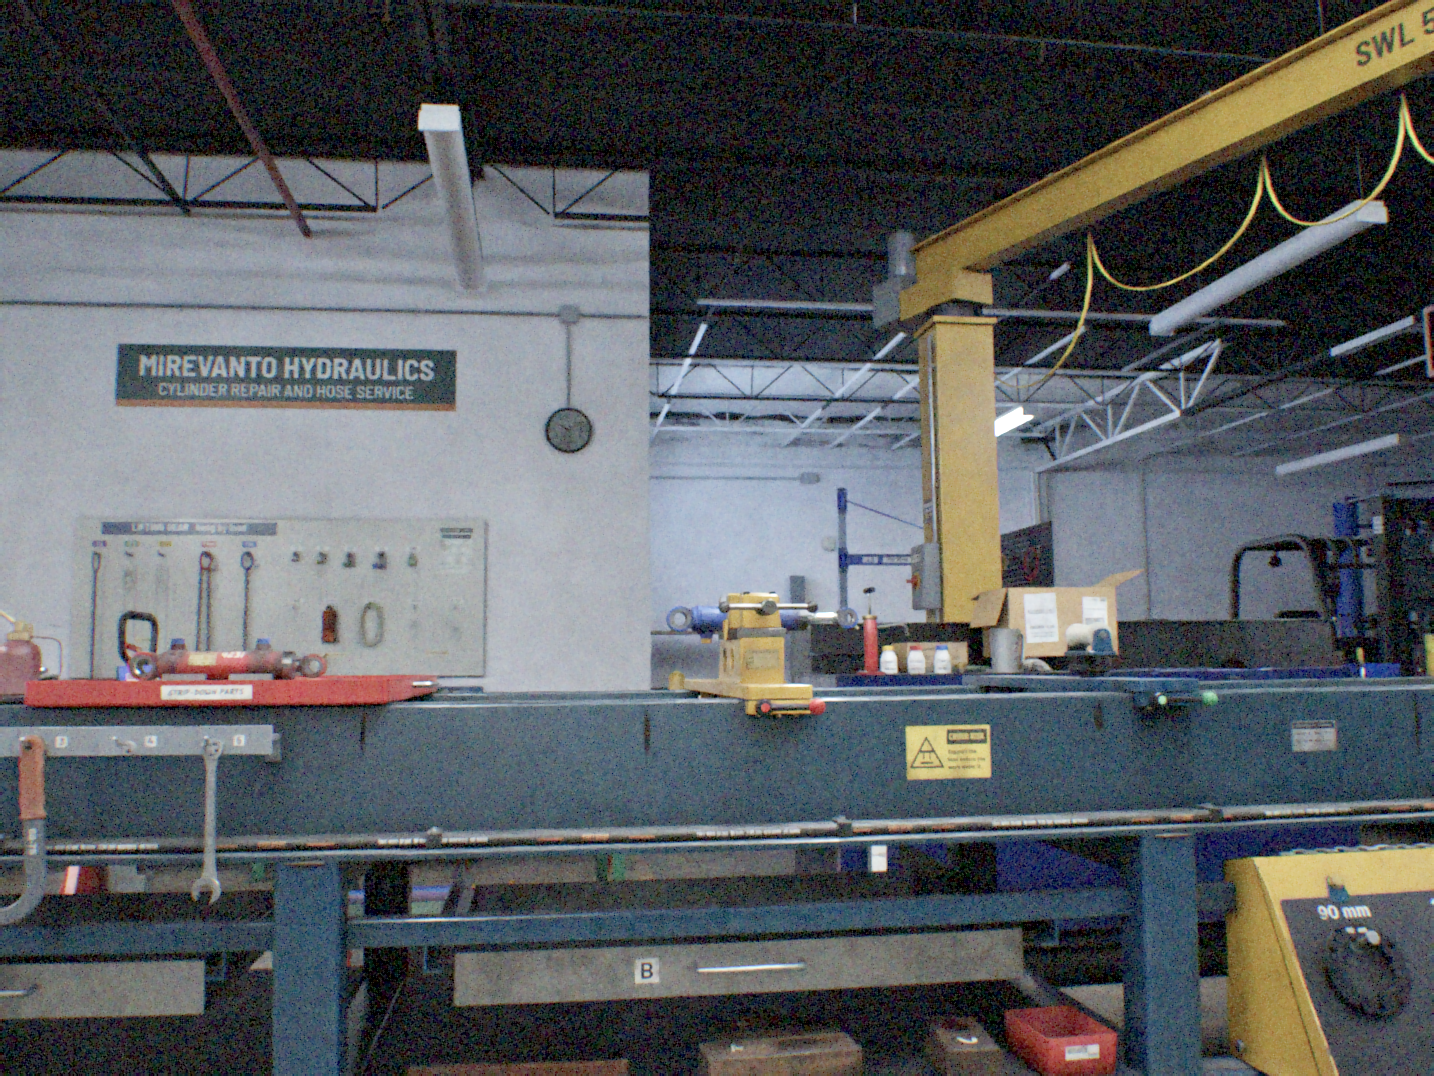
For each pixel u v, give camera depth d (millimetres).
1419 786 2176
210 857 1736
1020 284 10855
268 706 1910
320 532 7755
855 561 12745
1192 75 6982
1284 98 4364
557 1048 2167
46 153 7797
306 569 7718
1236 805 2121
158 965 1862
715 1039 2109
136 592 7554
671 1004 2448
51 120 7334
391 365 7970
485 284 7931
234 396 7805
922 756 2049
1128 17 6317
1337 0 6091
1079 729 2094
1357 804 2093
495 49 6614
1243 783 2127
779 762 2014
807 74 6931
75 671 7452
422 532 7846
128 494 7651
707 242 9768
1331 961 1912
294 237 7971
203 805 1878
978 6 6238
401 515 7883
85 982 1844
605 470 8103
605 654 7976
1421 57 3831
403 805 1922
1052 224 5394
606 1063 1964
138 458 7683
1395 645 9286
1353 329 12411
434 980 2643
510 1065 1955
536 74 6883
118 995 1849
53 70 5840
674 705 1999
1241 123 4537
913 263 6486
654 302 11344
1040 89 7127
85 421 7660
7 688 2134
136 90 6963
